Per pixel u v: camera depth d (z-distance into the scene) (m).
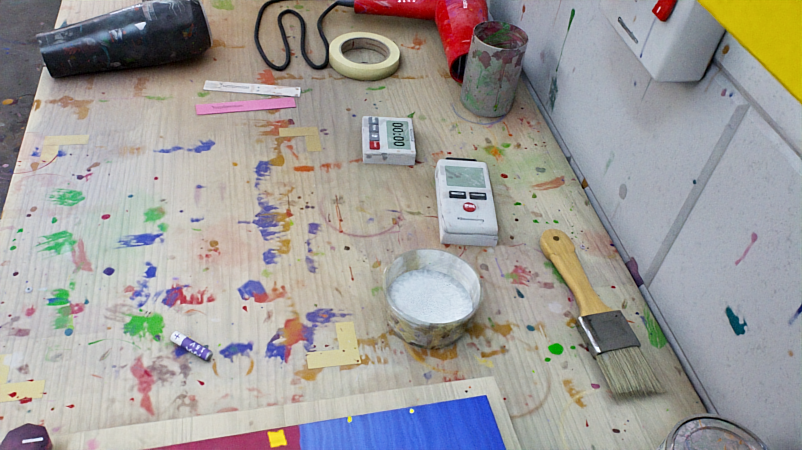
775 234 0.569
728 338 0.634
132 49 0.913
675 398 0.670
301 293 0.713
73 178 0.796
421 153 0.895
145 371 0.630
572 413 0.646
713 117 0.634
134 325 0.664
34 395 0.602
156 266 0.718
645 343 0.714
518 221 0.824
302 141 0.887
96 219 0.755
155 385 0.621
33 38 2.324
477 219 0.778
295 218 0.788
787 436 0.570
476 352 0.683
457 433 0.557
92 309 0.672
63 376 0.618
